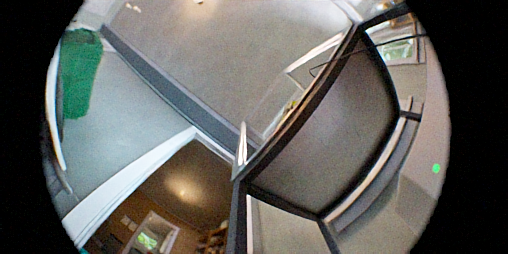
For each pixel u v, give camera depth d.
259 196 0.377
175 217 2.922
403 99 0.350
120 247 0.799
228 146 1.959
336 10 1.359
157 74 1.624
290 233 0.652
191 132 1.552
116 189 0.365
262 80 1.943
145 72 1.598
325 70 0.295
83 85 0.237
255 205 1.205
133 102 1.035
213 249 1.838
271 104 2.052
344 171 0.396
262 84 1.962
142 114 1.047
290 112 0.339
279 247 0.606
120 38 1.299
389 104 0.307
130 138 0.720
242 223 0.217
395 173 0.284
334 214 0.469
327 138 0.355
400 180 0.062
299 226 0.647
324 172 0.393
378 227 0.204
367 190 0.401
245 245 0.165
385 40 0.604
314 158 0.374
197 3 1.452
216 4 1.489
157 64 1.818
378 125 0.338
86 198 0.161
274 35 1.704
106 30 1.068
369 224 0.263
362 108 0.322
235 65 1.876
